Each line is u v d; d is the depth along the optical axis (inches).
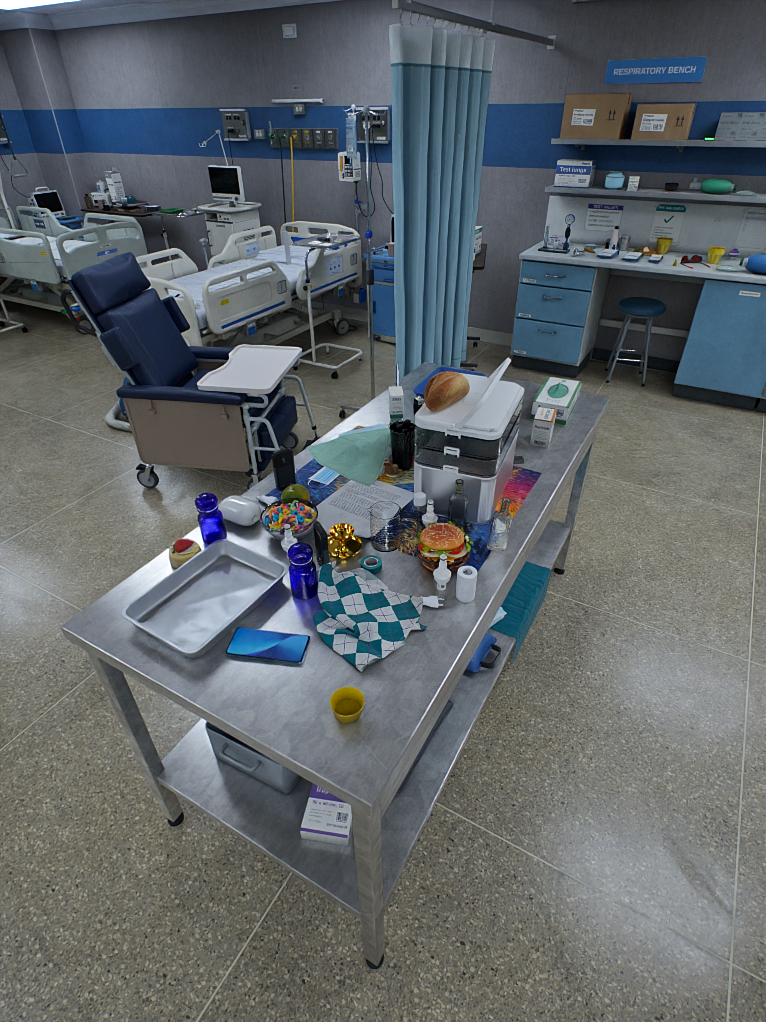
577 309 166.43
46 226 244.20
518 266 190.80
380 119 186.50
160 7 205.08
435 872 64.30
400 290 121.71
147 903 62.05
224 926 60.24
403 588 52.31
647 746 76.66
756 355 150.01
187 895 62.65
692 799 70.77
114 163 254.68
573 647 90.75
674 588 101.57
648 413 159.01
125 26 217.57
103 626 48.81
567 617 96.07
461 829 68.09
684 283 169.61
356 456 69.80
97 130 249.93
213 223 214.28
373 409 83.29
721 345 152.84
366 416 81.43
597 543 112.17
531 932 59.55
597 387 173.92
